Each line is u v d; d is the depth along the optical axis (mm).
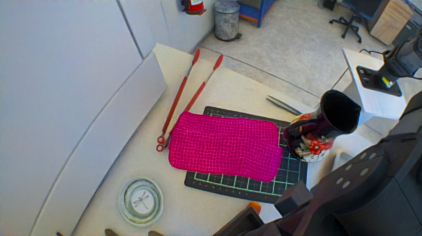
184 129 369
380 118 1340
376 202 60
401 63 247
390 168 66
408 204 51
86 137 236
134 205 298
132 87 293
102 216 292
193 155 339
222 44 1756
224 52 1702
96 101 230
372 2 1236
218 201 310
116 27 203
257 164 326
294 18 2001
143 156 350
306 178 317
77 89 190
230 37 1731
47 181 181
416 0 1266
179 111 394
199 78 433
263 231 150
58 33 133
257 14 1856
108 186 321
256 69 1597
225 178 325
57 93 163
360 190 70
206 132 357
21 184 137
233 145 336
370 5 1282
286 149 346
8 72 95
